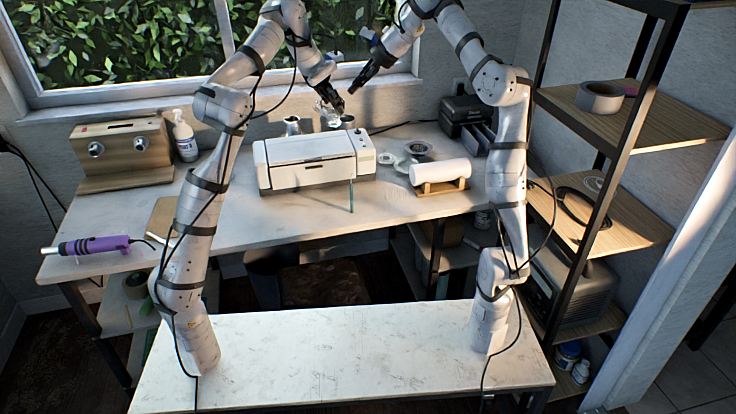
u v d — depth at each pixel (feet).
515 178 3.233
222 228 4.583
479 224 6.083
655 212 4.356
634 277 4.756
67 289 4.287
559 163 5.703
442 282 5.928
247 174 5.400
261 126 5.962
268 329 4.129
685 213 4.034
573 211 4.317
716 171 3.344
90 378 5.927
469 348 3.959
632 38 4.301
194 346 3.561
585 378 5.453
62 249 4.079
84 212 4.804
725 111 3.540
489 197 3.375
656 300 4.304
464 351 3.935
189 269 3.140
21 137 5.269
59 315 6.771
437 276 5.605
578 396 5.707
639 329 4.581
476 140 5.638
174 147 5.825
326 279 5.329
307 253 7.483
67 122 5.301
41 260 6.312
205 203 3.064
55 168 5.589
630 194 4.630
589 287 4.293
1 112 5.055
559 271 4.421
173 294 3.132
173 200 4.950
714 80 3.587
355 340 4.030
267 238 4.456
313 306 4.991
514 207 3.261
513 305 4.350
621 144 3.149
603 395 5.386
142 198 5.008
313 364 3.834
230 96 2.944
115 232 4.536
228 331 4.112
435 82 6.239
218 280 6.718
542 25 5.604
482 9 5.785
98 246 4.121
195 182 3.017
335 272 5.397
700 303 4.455
